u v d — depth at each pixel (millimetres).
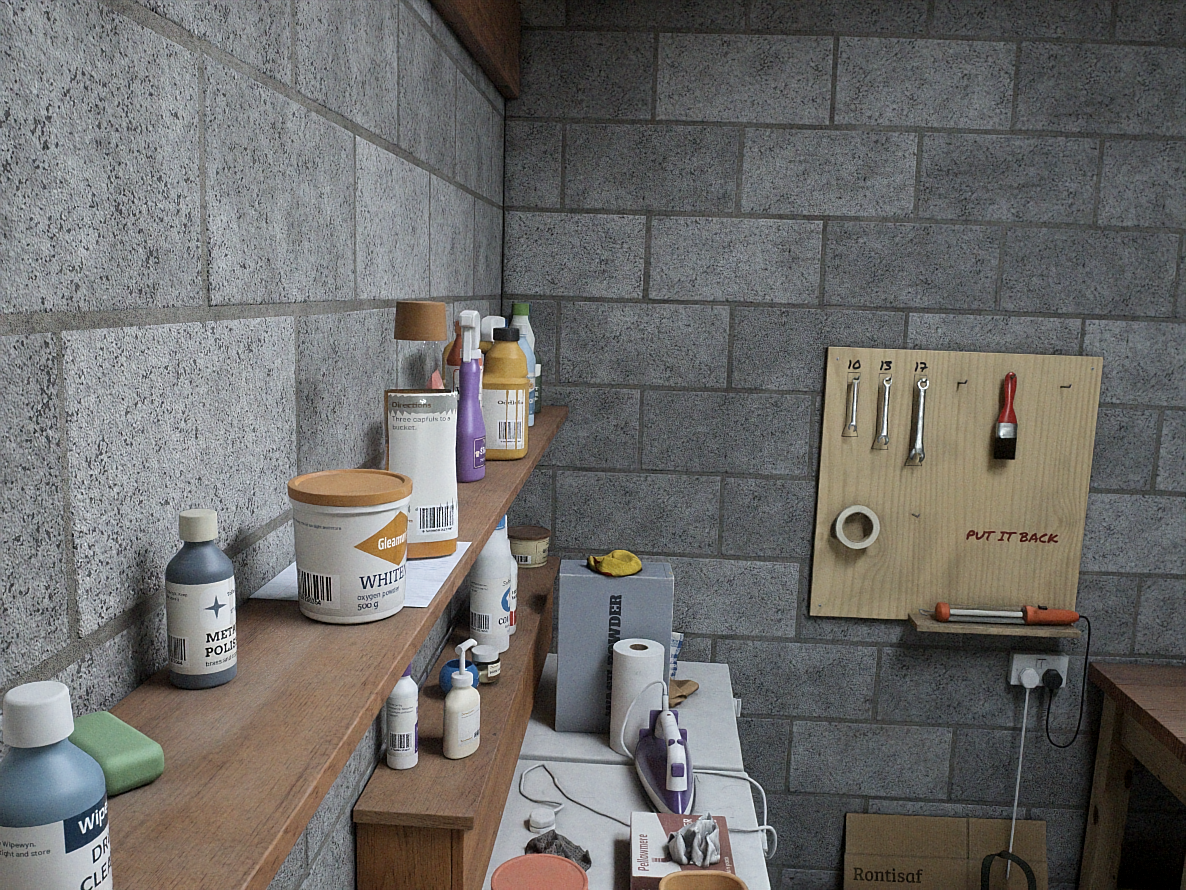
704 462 2656
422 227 1679
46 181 627
